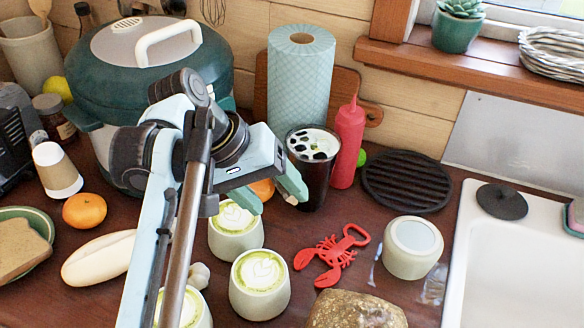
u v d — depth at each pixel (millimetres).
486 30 811
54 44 998
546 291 860
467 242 766
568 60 678
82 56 677
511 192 807
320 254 734
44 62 987
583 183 844
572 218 781
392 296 693
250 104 1027
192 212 323
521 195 841
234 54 950
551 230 793
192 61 679
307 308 671
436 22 750
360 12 788
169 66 662
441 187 850
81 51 687
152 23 750
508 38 806
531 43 771
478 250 859
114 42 697
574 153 811
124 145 361
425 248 681
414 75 813
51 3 970
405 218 722
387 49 771
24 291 672
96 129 682
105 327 636
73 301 663
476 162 901
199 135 346
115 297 671
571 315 868
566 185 860
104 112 660
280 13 847
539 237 791
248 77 977
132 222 777
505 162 877
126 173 359
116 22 734
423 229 709
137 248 333
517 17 815
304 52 681
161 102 412
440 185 879
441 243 690
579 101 701
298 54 677
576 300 846
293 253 744
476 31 738
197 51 697
